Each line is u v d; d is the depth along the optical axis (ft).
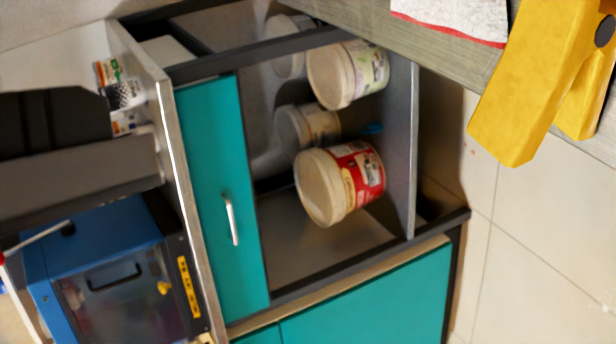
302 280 5.160
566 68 0.624
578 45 0.608
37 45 4.654
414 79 4.646
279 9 5.811
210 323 4.601
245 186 4.201
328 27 4.083
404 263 5.634
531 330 5.480
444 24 0.991
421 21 1.029
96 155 0.191
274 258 5.829
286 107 5.914
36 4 4.508
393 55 4.756
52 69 4.836
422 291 5.949
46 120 0.186
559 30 0.609
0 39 4.461
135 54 3.884
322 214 5.529
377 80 4.846
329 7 1.401
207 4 5.233
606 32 0.620
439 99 5.777
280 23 5.291
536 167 4.796
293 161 6.127
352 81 4.653
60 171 0.173
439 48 1.078
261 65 6.013
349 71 4.615
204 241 4.235
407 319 6.055
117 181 0.201
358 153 5.475
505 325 5.880
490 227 5.663
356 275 5.528
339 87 4.704
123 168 0.205
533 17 0.638
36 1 4.495
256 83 6.082
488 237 5.742
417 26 1.115
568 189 4.505
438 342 6.655
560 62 0.622
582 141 0.824
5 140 0.165
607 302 4.377
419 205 6.777
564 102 0.764
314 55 4.903
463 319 6.630
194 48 4.493
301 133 5.782
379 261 5.449
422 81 5.937
